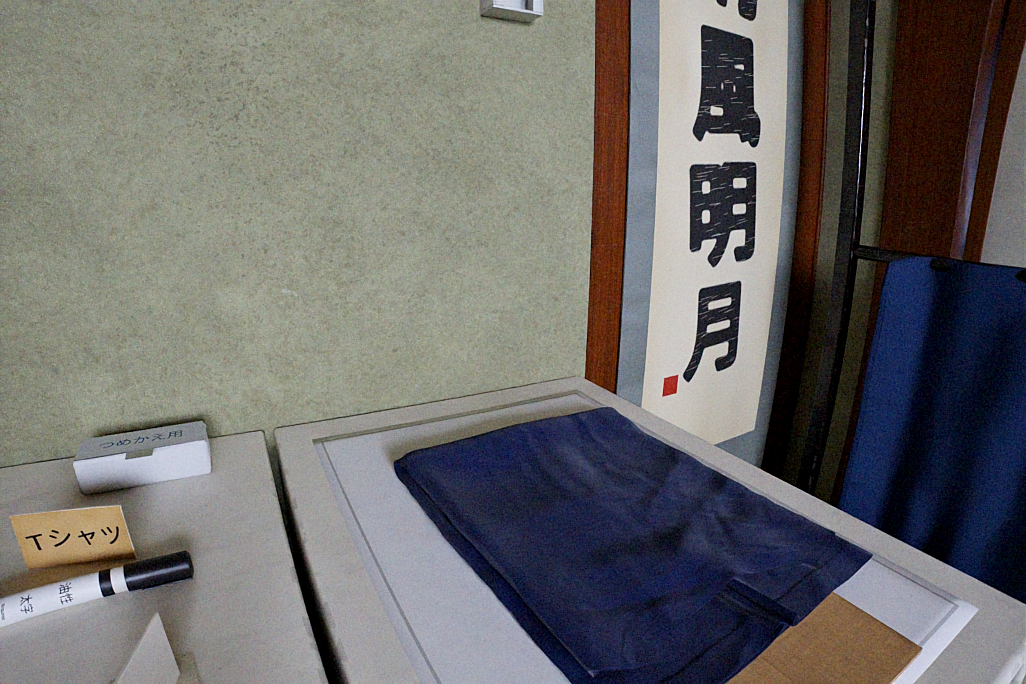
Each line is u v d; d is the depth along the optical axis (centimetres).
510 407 61.1
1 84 36.3
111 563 31.2
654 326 76.0
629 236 70.2
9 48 36.0
